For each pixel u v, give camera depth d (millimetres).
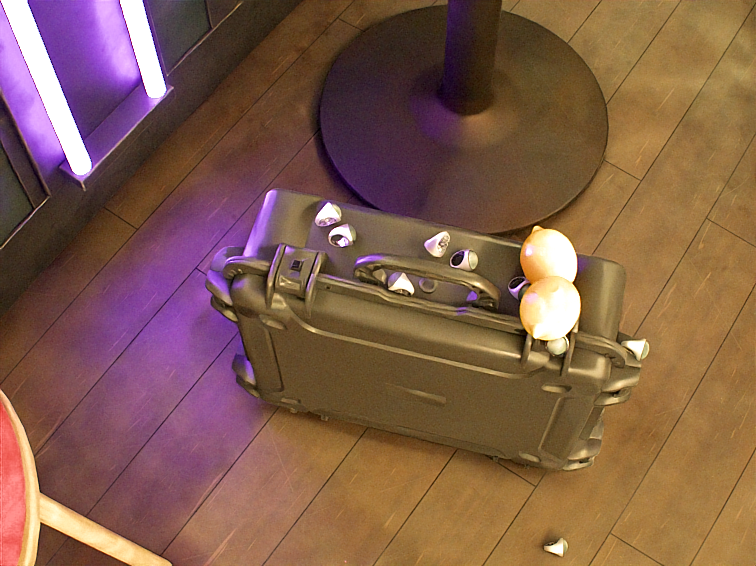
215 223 1609
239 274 1173
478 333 1131
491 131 1624
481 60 1516
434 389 1240
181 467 1426
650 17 1798
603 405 1160
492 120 1627
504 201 1588
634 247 1578
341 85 1701
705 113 1697
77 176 1433
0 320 1536
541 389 1162
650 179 1636
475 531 1378
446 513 1391
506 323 1111
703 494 1393
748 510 1379
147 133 1624
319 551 1369
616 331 1141
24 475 968
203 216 1615
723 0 1820
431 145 1624
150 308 1542
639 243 1581
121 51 1427
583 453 1329
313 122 1696
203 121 1701
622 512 1385
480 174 1603
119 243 1595
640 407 1456
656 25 1789
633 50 1762
